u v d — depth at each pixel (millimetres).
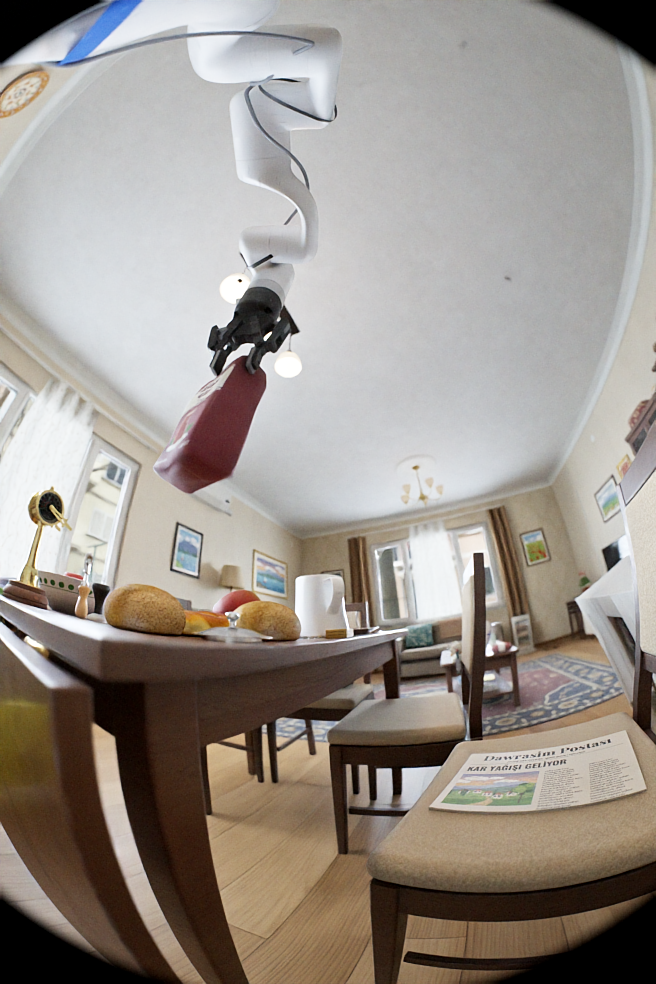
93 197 857
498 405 2829
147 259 1368
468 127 700
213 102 573
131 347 1961
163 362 2160
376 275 1675
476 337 2096
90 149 563
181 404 2626
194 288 1641
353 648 481
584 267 1329
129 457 2594
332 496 4534
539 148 675
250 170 263
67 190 727
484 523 4771
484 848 113
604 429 2516
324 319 1984
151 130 621
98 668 108
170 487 3051
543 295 1648
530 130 586
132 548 2383
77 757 68
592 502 3097
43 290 1259
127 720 154
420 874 104
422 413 2951
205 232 1305
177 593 2759
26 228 787
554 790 161
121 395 2397
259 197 1162
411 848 146
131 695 164
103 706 179
